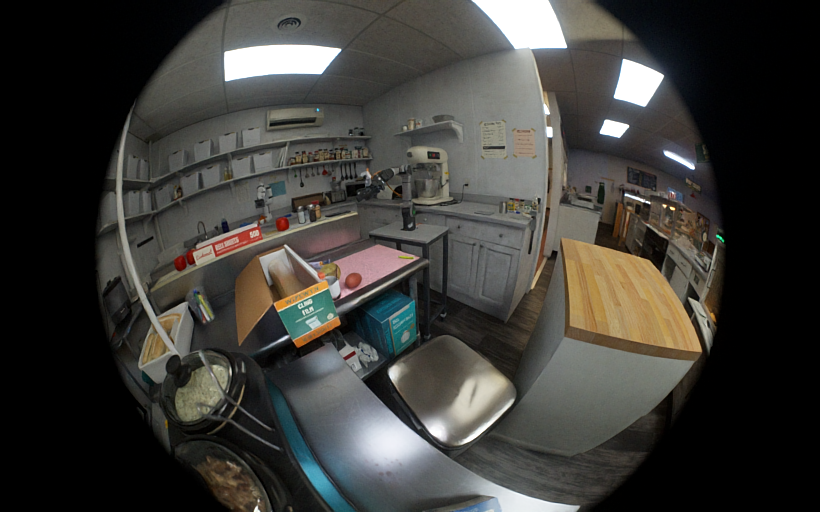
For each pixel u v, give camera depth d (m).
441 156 1.879
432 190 1.925
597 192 4.759
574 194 2.194
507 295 1.458
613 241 3.121
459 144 1.930
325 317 0.504
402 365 0.624
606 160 4.001
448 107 1.816
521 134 1.407
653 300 0.266
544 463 0.394
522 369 0.827
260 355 0.417
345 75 1.635
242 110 1.510
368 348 1.010
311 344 0.770
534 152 1.392
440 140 2.081
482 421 0.392
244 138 1.583
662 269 0.948
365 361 0.913
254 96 1.347
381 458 0.208
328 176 2.889
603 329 0.278
